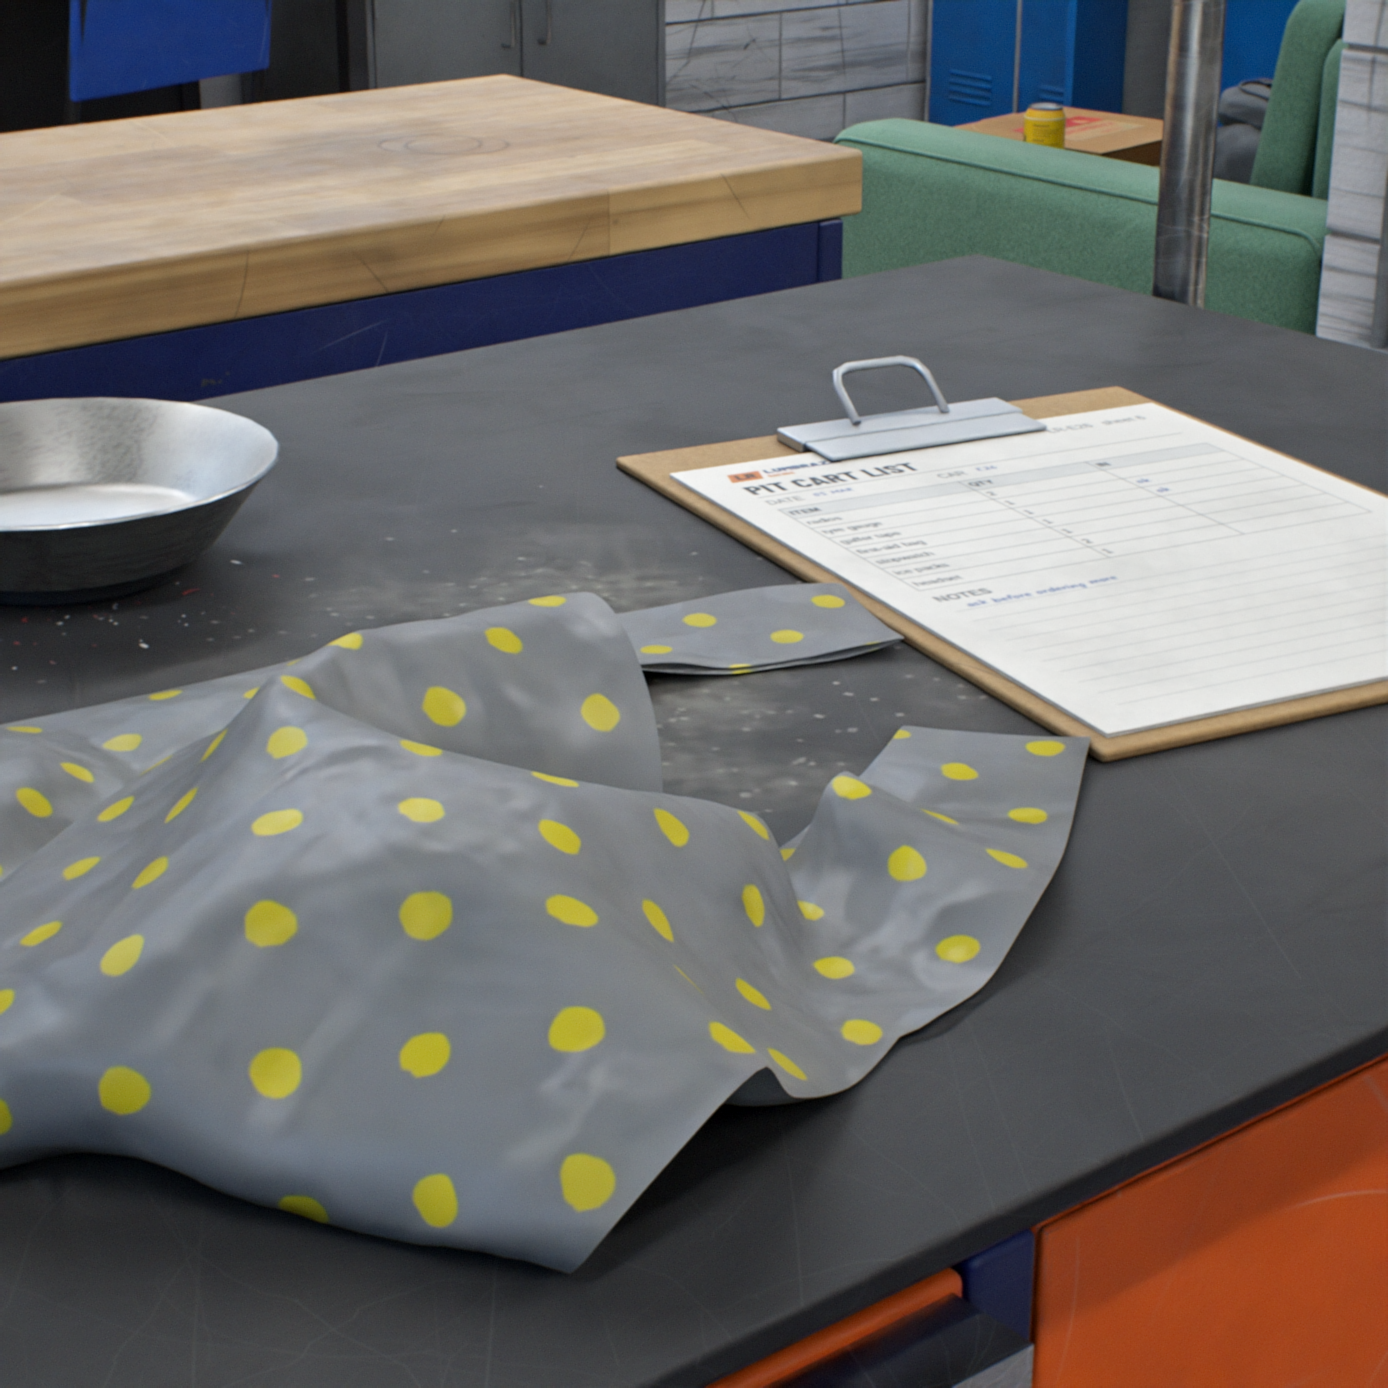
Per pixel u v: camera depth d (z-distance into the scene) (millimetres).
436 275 1459
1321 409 1088
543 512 961
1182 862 689
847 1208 538
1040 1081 585
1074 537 917
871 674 813
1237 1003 619
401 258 1441
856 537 917
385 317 1448
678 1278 516
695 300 1581
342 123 1713
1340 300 2934
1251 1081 585
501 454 1029
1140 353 1171
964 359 1162
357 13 4608
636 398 1103
